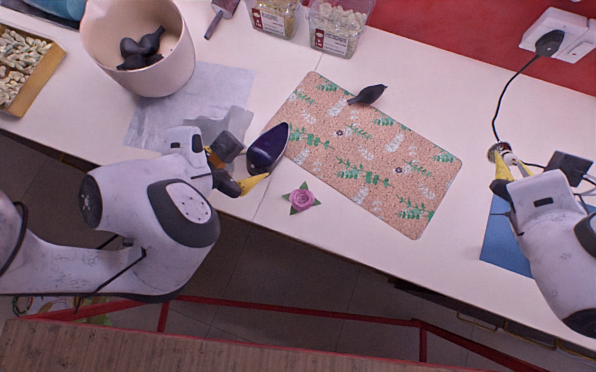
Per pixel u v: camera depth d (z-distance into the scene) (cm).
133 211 36.9
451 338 107.8
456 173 73.1
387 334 145.3
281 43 82.2
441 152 74.4
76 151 73.4
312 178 72.5
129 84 67.6
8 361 60.0
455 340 105.1
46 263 35.3
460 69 80.9
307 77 79.2
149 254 38.7
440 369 60.7
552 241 37.4
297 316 146.7
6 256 29.2
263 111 76.9
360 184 72.0
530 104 78.5
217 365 60.3
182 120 75.8
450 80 80.0
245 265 152.5
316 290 149.9
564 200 39.4
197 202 40.9
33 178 162.4
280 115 76.3
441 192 71.8
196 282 150.1
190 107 76.7
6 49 75.8
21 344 60.8
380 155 74.0
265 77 79.4
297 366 60.5
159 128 75.2
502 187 48.6
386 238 69.1
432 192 71.8
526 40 67.9
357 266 139.2
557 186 39.1
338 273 152.2
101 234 155.4
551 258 36.1
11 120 75.3
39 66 75.0
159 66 64.4
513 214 43.9
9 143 167.3
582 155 75.1
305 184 71.6
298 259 153.6
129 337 61.4
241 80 79.0
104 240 154.6
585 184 73.2
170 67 66.6
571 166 42.4
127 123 75.5
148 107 76.6
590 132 76.7
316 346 143.5
